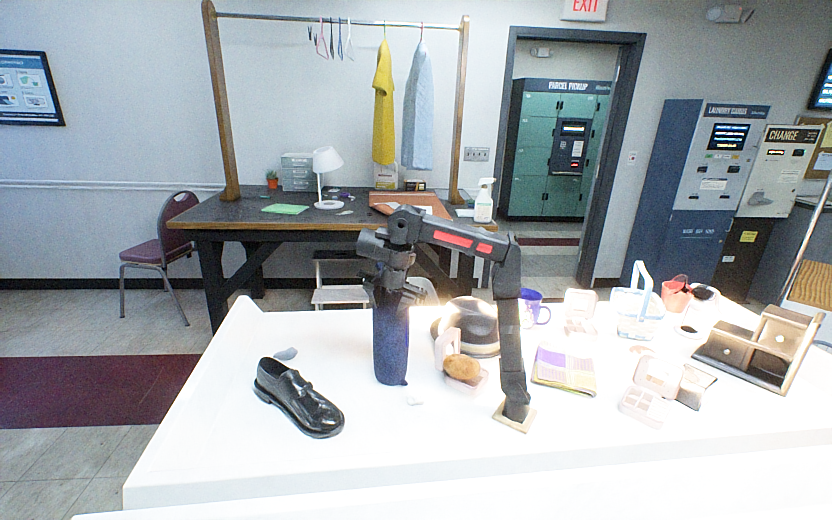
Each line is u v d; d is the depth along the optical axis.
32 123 2.828
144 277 3.351
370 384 1.084
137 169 3.024
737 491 0.773
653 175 3.241
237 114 2.936
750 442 0.866
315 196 2.814
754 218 3.249
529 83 5.041
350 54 2.848
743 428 0.872
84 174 3.007
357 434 0.921
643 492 0.748
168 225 2.142
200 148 3.004
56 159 2.952
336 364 1.161
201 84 2.843
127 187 3.060
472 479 0.730
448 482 0.722
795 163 3.044
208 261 2.332
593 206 3.541
